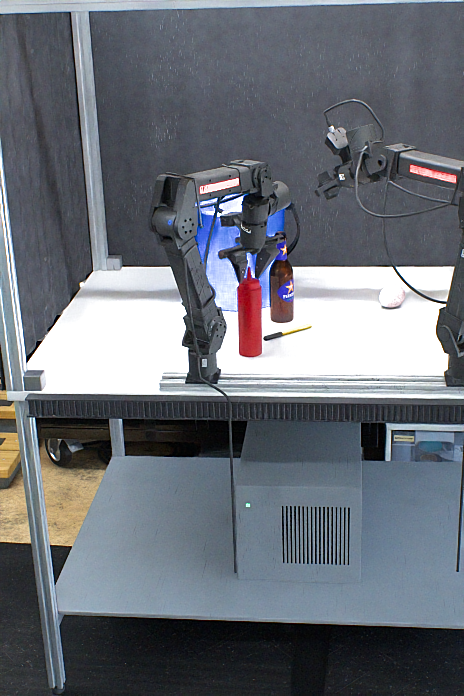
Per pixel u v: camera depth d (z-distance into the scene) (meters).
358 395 2.217
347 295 2.800
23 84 2.424
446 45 2.777
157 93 2.904
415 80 2.816
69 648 2.780
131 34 2.850
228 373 2.295
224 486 3.094
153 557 2.762
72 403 2.256
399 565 2.691
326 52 2.816
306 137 2.904
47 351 2.503
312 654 2.725
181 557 2.757
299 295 2.812
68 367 2.408
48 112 2.612
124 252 3.096
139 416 2.257
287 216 2.991
